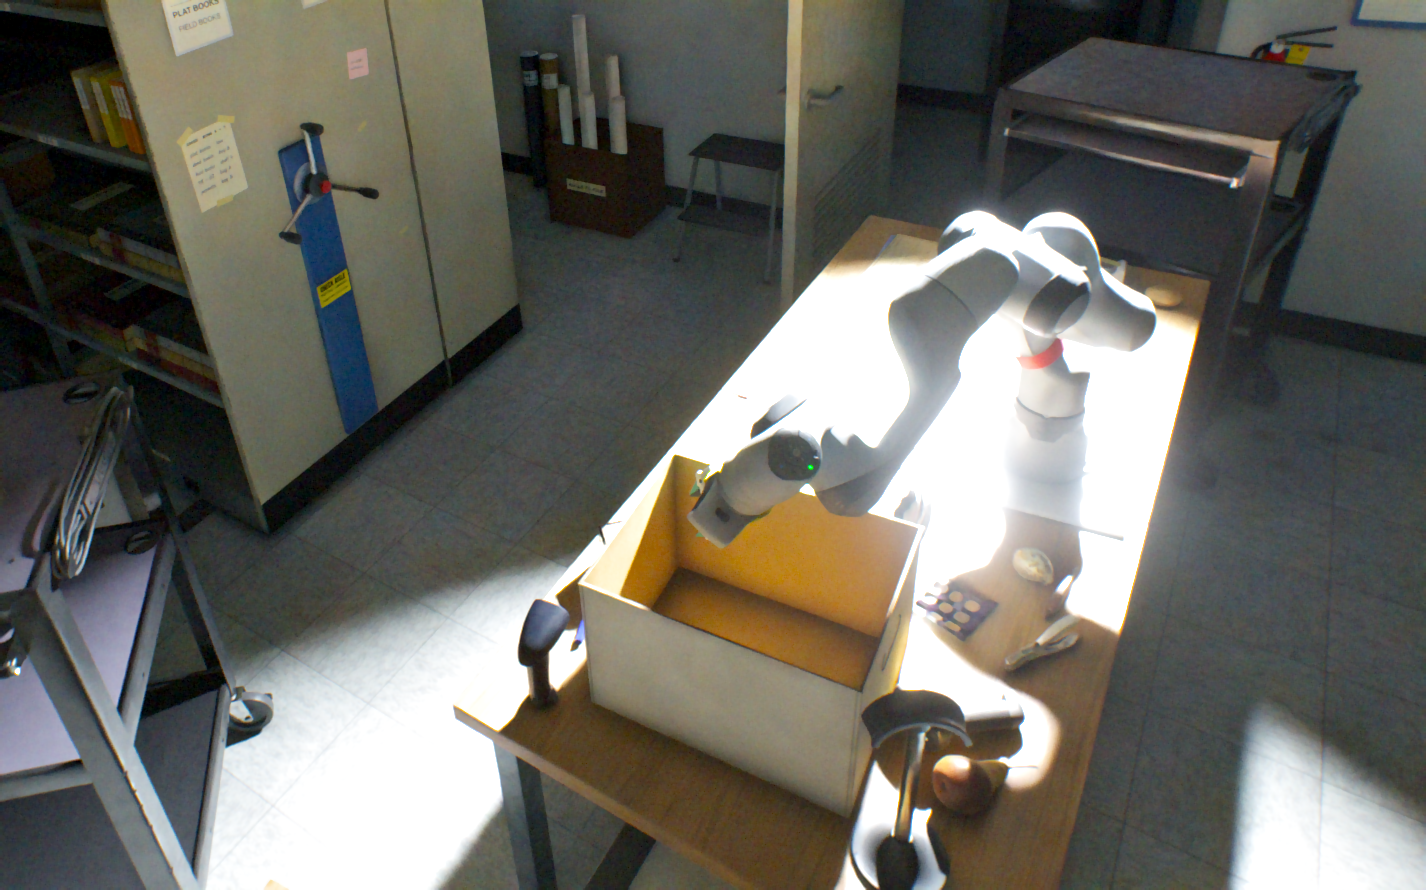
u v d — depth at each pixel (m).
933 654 1.520
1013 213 2.911
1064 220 1.459
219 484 2.997
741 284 3.968
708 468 1.435
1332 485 2.773
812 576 1.562
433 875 2.062
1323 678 2.275
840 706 1.220
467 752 2.298
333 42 2.727
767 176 4.256
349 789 2.244
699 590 1.663
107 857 1.960
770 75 4.034
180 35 2.332
